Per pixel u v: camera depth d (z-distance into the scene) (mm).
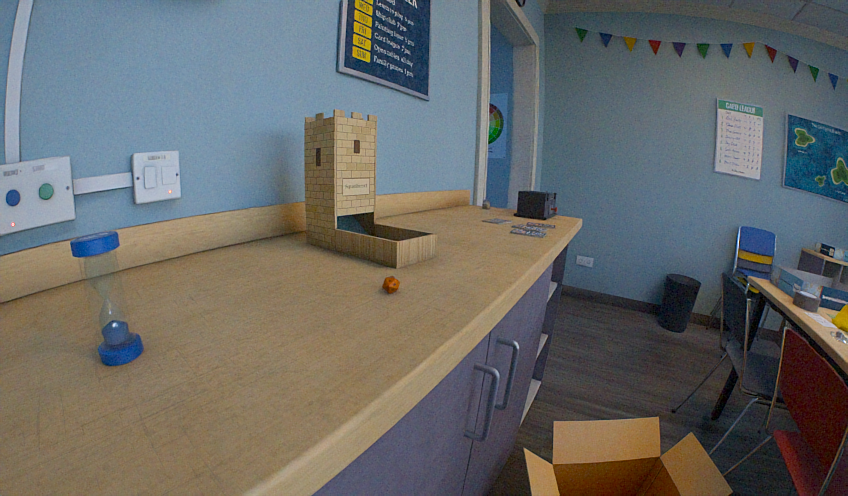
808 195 1367
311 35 654
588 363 1763
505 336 536
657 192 2209
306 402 191
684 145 1980
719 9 1393
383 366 236
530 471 717
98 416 138
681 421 1172
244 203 630
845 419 213
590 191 2550
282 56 611
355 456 184
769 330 1745
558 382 1602
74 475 93
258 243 620
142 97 401
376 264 496
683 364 1639
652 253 2336
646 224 2321
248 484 125
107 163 381
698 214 2032
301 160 730
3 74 186
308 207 602
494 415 613
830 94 1001
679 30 1707
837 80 909
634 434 806
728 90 1620
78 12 251
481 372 460
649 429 804
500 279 441
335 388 207
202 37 454
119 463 113
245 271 443
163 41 396
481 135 1488
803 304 628
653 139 2124
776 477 670
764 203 1649
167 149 467
